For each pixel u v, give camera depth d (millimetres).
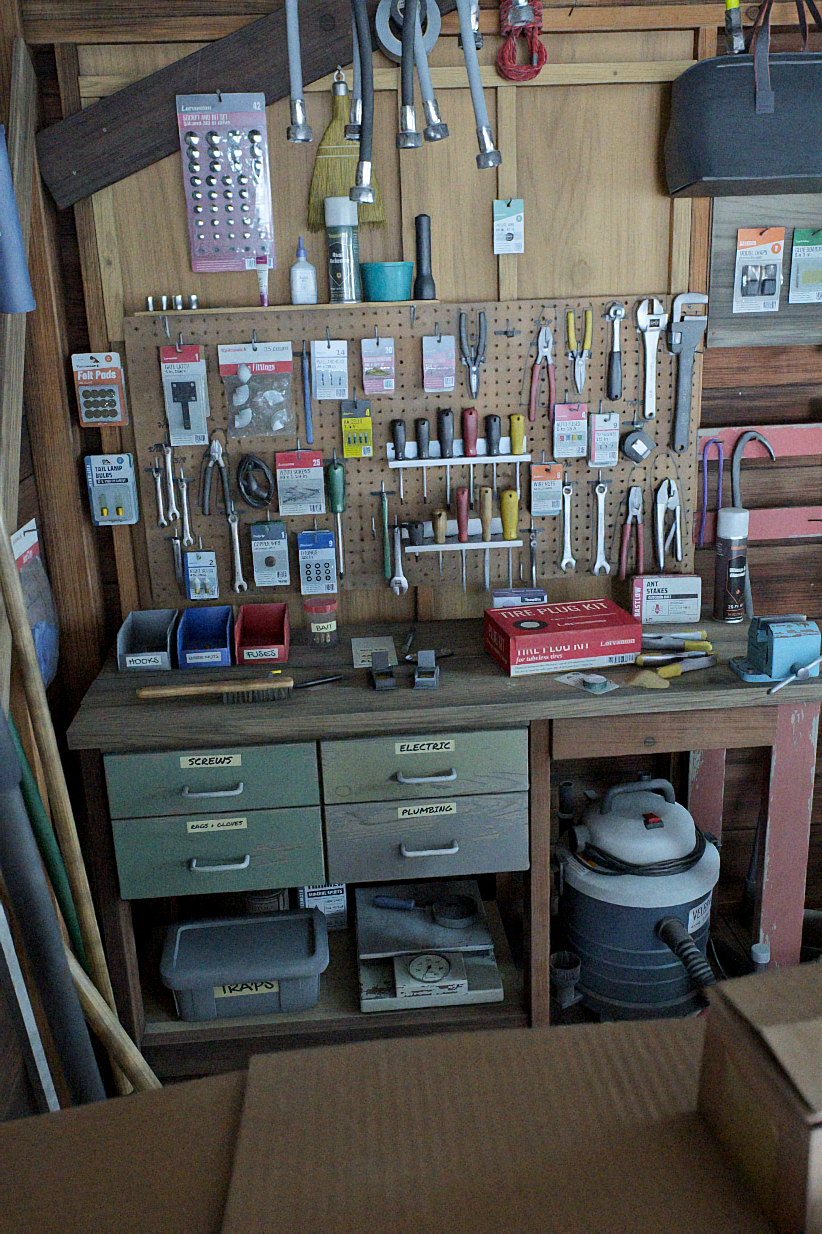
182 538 2396
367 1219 476
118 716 2010
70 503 2346
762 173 2035
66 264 2327
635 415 2392
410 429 2367
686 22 2201
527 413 2377
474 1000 2280
